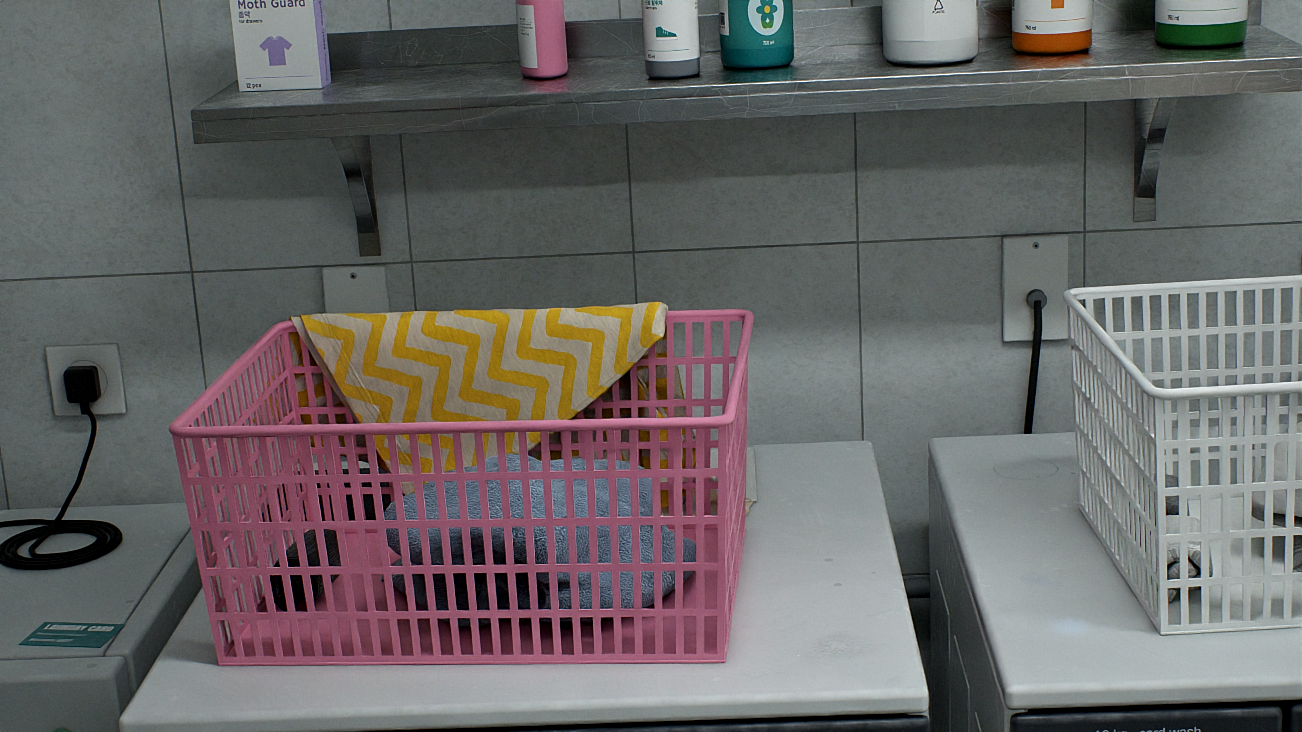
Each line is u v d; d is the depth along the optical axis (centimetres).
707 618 177.1
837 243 225.5
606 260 226.9
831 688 163.1
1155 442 163.9
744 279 227.0
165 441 234.7
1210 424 230.1
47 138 225.0
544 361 194.2
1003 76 195.6
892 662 167.2
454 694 165.8
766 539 195.1
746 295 227.5
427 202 225.7
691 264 226.7
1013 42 206.2
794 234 225.4
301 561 169.5
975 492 204.4
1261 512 181.0
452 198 225.5
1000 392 229.8
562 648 172.6
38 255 228.8
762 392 230.7
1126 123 220.7
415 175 224.9
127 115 224.0
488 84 204.8
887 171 223.0
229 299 229.6
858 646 170.5
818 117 221.6
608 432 162.9
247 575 170.5
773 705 162.6
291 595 170.7
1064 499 201.2
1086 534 192.0
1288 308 226.0
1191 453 197.4
